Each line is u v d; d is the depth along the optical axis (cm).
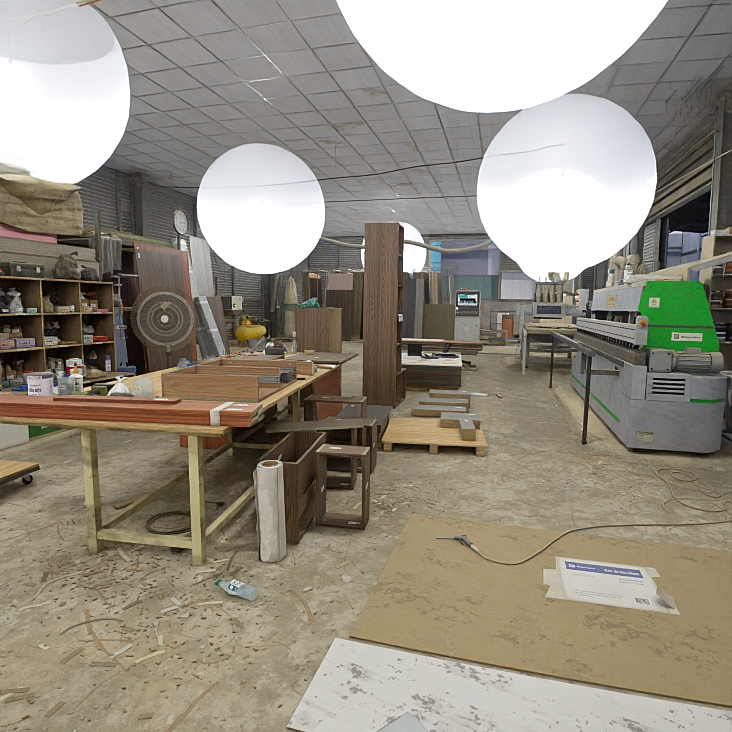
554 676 169.6
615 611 206.5
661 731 145.1
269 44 563.8
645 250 1232.0
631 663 175.0
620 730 145.9
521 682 166.4
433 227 1886.1
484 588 224.3
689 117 748.7
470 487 354.5
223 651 181.3
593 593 219.8
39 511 299.0
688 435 424.3
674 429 426.8
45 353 531.5
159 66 616.5
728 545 266.3
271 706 156.0
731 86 636.6
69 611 201.9
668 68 596.7
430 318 1639.6
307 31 535.9
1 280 478.5
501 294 2262.9
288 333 1731.2
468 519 300.5
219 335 931.4
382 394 628.0
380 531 283.2
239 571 237.6
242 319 1522.4
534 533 280.2
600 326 591.2
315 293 1893.1
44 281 520.4
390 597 216.7
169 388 291.7
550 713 152.9
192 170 1111.1
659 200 1057.4
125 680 165.0
